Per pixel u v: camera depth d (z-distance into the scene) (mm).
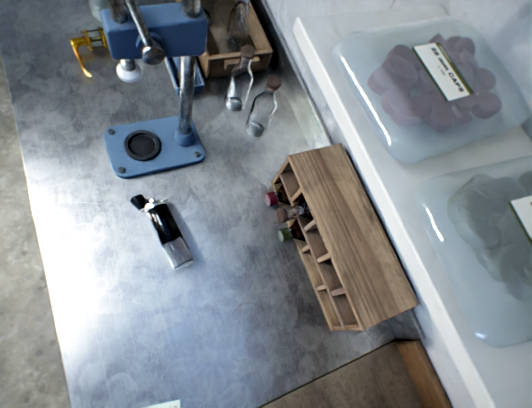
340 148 748
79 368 612
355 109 372
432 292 317
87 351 624
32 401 1291
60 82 803
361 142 358
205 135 845
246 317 713
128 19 463
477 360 300
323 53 391
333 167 725
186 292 702
